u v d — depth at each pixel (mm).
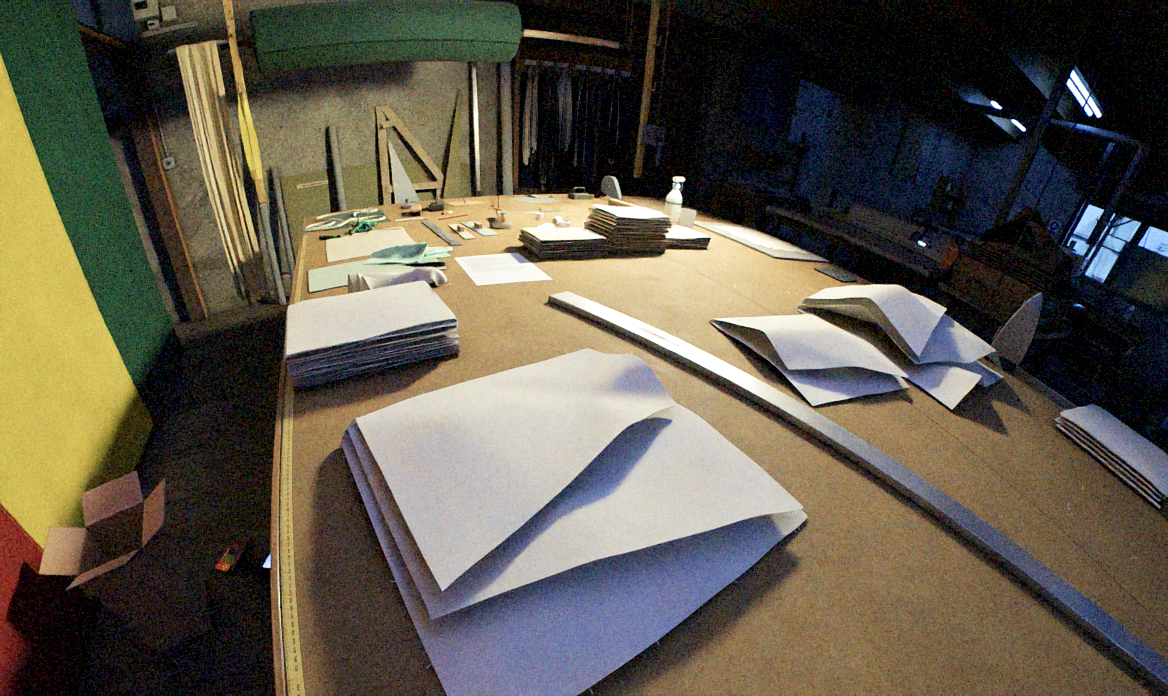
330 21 1467
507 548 434
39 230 1062
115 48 1565
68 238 1251
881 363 800
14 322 964
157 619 1120
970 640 382
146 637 1131
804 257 1621
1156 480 541
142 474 1807
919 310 867
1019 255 1397
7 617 810
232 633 1269
